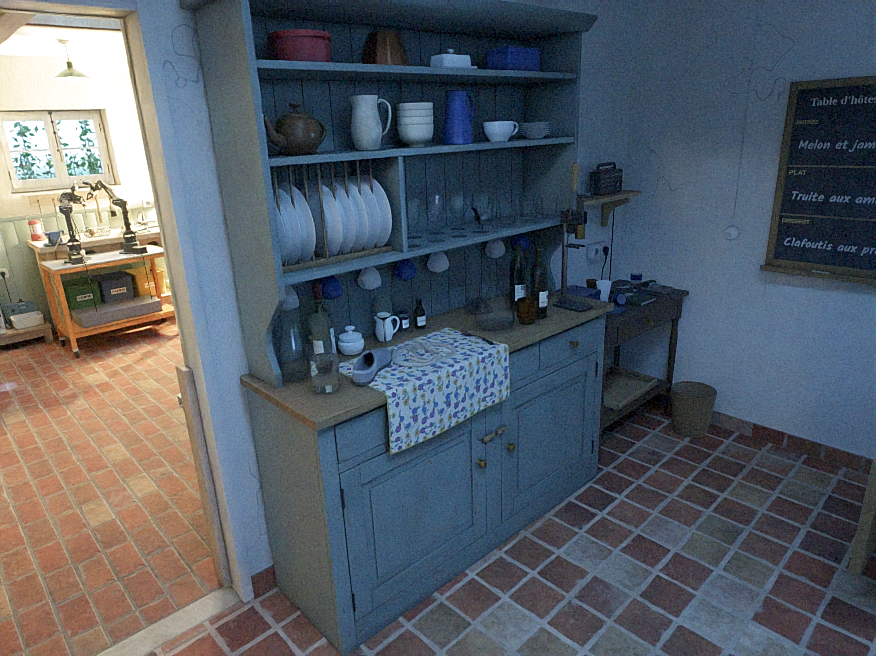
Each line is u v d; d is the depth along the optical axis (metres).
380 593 2.087
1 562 2.569
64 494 3.047
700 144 3.127
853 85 2.562
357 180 1.949
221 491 2.148
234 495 2.155
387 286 2.402
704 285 3.298
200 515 2.830
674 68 3.133
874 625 2.068
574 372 2.641
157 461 3.321
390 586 2.115
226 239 1.952
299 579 2.156
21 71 5.166
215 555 2.320
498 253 2.672
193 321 1.919
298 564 2.127
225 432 2.078
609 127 3.279
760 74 2.842
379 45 1.897
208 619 2.220
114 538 2.692
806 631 2.058
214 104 1.765
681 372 3.531
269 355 1.926
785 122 2.784
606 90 3.188
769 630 2.068
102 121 5.822
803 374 3.030
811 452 3.090
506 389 2.264
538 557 2.460
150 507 2.908
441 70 1.998
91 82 5.531
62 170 5.641
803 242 2.858
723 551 2.449
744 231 3.073
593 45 3.033
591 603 2.214
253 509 2.243
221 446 2.079
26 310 5.437
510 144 2.303
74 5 1.534
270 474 2.113
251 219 1.770
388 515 2.035
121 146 5.811
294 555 2.134
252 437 2.176
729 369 3.311
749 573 2.326
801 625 2.080
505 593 2.281
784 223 2.900
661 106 3.231
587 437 2.844
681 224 3.309
